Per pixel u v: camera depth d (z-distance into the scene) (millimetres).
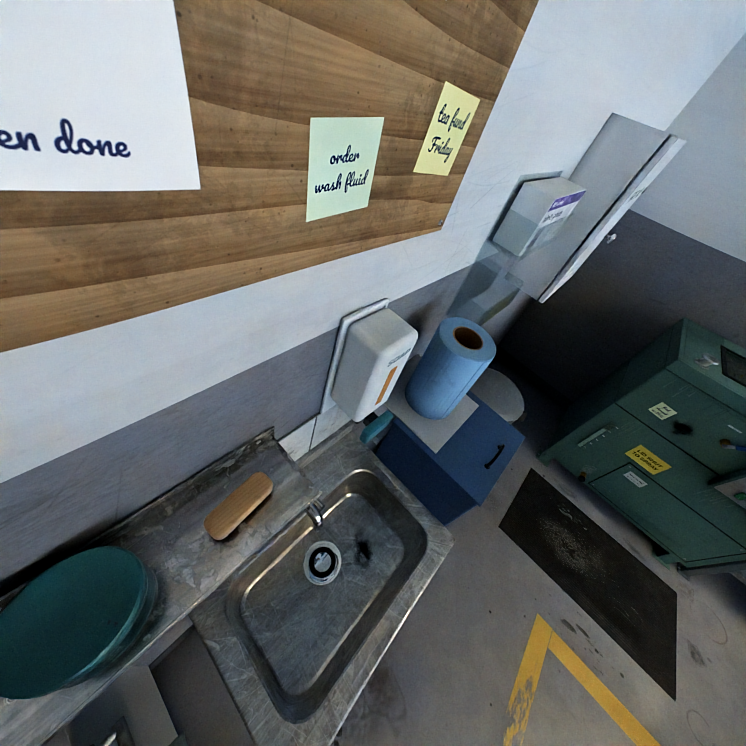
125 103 147
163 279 211
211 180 193
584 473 1840
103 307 196
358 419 547
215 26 153
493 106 357
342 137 239
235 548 415
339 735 1050
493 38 290
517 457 2002
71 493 296
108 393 253
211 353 307
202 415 360
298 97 199
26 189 143
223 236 222
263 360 378
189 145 173
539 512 1781
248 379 381
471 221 558
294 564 712
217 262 232
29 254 157
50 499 283
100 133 147
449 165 368
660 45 680
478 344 635
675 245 1658
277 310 338
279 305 335
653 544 1850
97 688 318
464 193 471
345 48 201
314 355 462
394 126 270
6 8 115
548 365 2374
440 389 648
